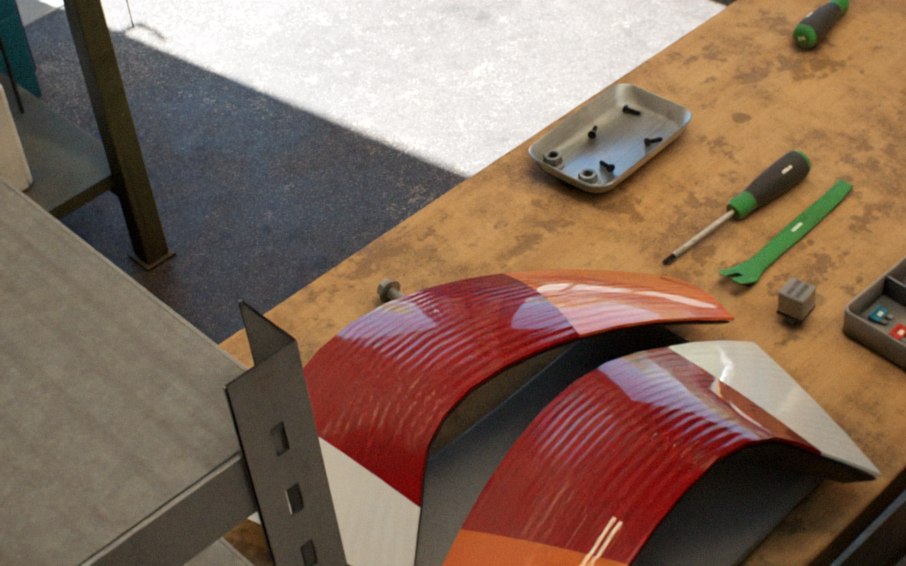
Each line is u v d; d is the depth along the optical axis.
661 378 1.275
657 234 1.570
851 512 1.281
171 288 2.885
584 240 1.574
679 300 1.394
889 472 1.309
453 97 3.257
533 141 1.706
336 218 2.993
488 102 3.231
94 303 0.701
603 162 1.645
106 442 0.635
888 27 1.812
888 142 1.647
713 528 1.259
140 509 0.606
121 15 3.646
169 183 3.129
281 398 0.621
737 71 1.770
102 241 3.010
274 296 2.841
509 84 3.273
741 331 1.455
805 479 1.288
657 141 1.667
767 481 1.291
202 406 0.645
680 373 1.287
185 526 0.618
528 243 1.579
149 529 0.604
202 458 0.623
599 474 1.184
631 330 1.442
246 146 3.197
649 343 1.427
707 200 1.603
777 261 1.523
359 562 1.231
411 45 3.421
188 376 0.660
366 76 3.347
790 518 1.283
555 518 1.168
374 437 1.265
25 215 0.755
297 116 3.260
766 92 1.735
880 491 1.296
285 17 3.562
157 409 0.646
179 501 0.609
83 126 3.313
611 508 1.157
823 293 1.482
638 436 1.205
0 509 0.612
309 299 1.547
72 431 0.641
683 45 1.820
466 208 1.630
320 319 1.523
